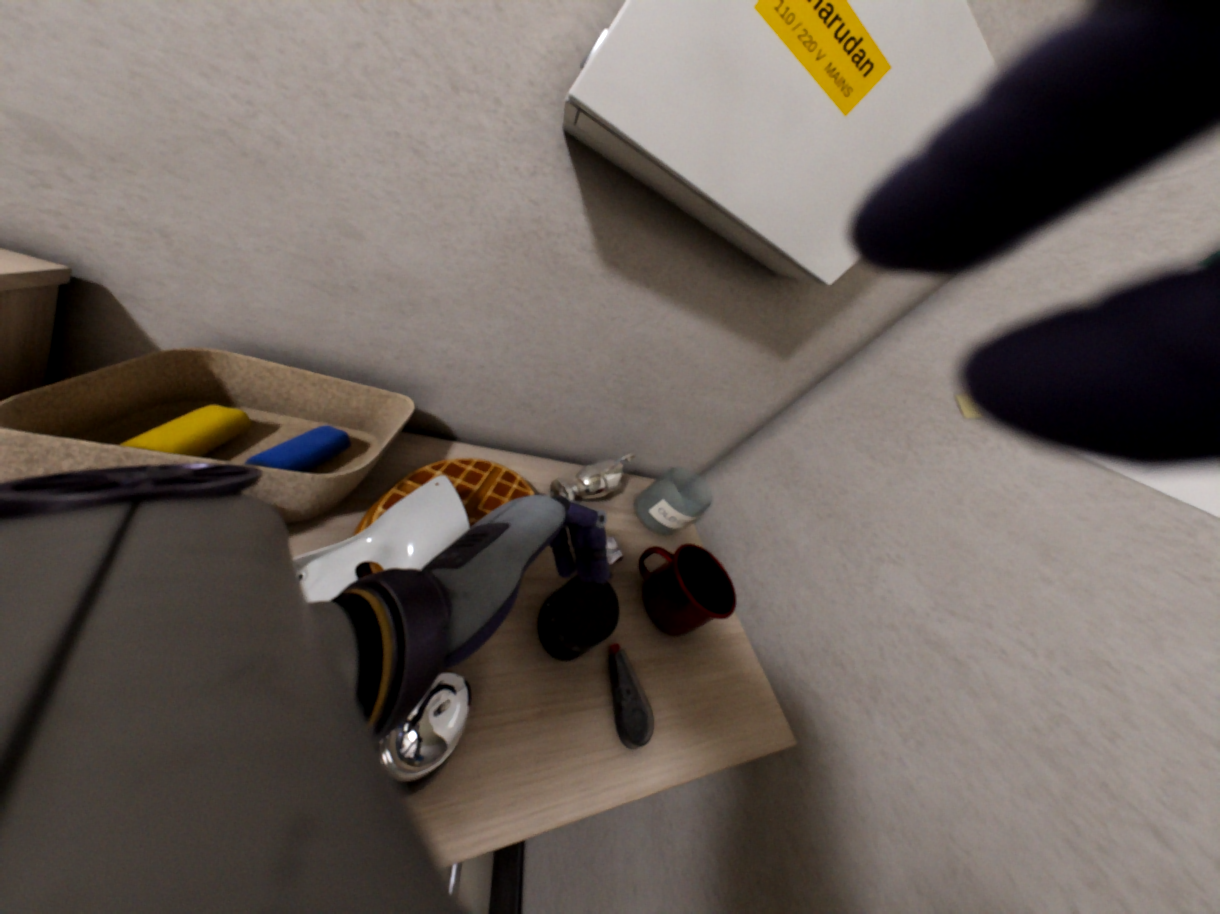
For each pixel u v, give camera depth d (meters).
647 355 0.464
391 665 0.115
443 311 0.367
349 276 0.328
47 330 0.289
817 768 0.338
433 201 0.306
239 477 0.094
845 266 0.343
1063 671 0.266
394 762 0.187
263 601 0.052
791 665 0.399
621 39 0.206
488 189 0.310
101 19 0.212
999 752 0.268
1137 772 0.226
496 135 0.288
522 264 0.356
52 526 0.063
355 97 0.257
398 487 0.332
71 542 0.057
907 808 0.286
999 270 0.460
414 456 0.410
